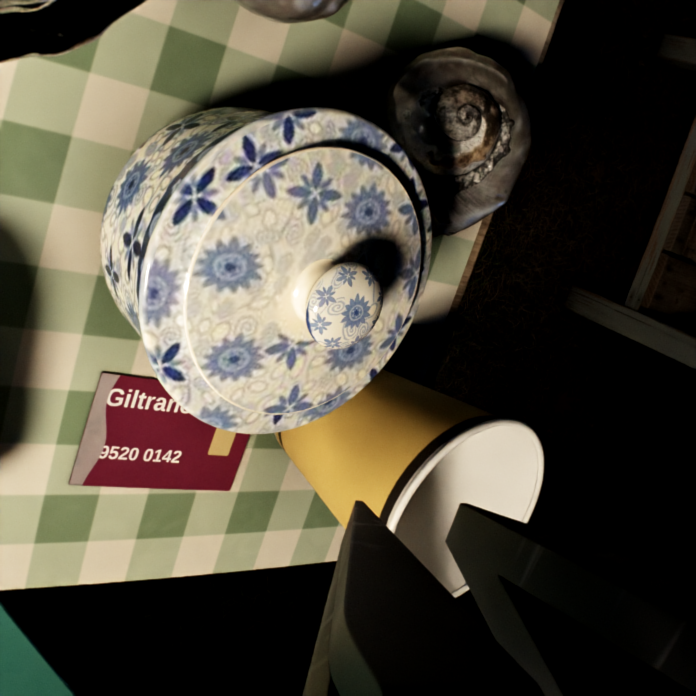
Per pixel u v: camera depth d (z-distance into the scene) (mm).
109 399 333
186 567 398
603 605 122
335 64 337
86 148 288
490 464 372
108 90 284
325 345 250
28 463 323
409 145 337
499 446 364
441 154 335
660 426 2396
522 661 139
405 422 327
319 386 279
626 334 1703
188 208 231
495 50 388
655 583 122
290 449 379
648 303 1682
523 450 352
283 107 331
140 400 343
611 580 122
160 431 355
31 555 340
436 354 449
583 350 1942
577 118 1614
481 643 94
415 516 385
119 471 350
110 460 345
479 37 379
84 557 358
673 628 109
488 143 335
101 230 280
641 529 2618
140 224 251
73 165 288
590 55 1548
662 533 2759
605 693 131
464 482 382
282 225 243
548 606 145
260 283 246
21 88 265
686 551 2986
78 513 347
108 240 272
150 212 247
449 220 357
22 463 321
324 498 355
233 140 232
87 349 320
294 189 242
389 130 342
